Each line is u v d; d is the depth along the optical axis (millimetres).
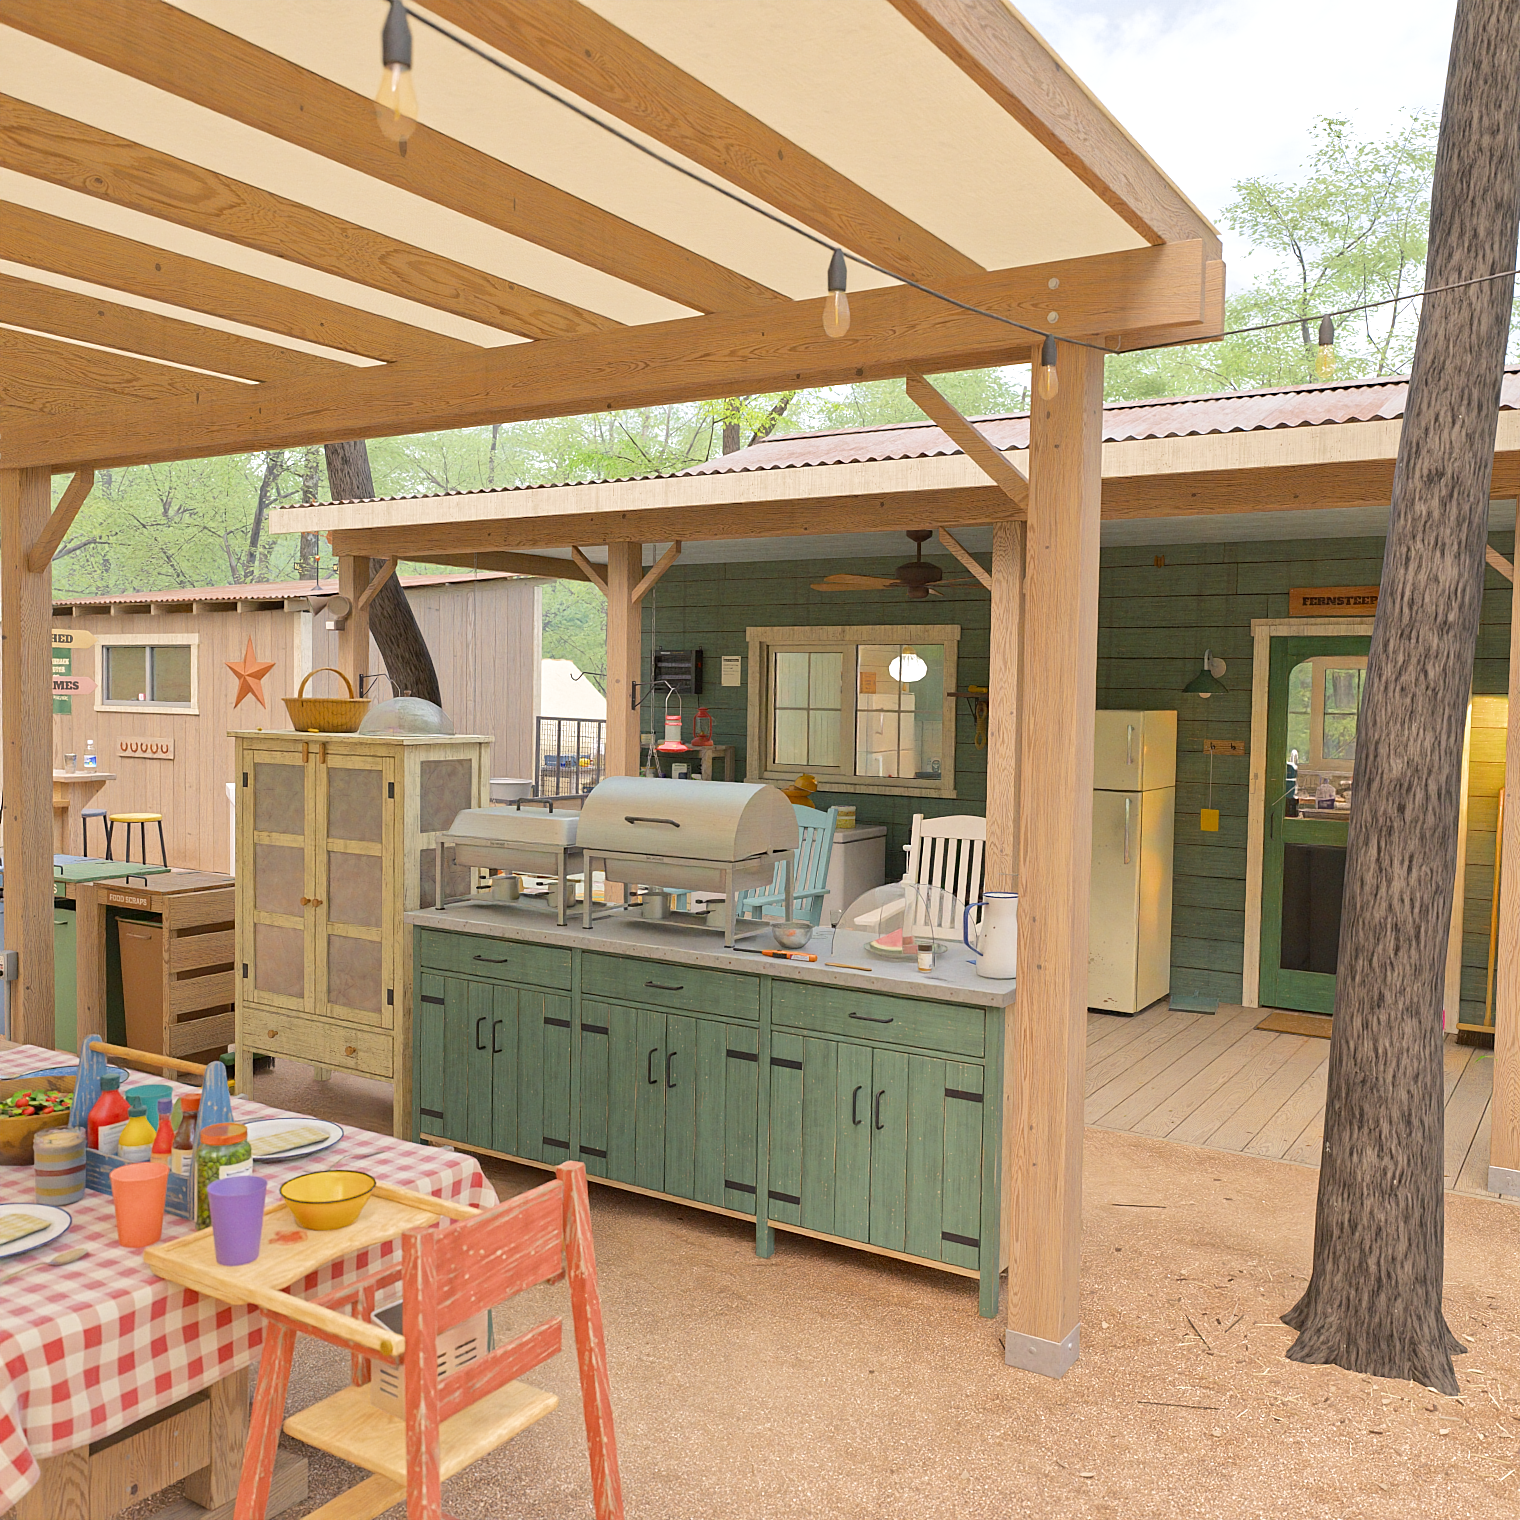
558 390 4210
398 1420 2178
